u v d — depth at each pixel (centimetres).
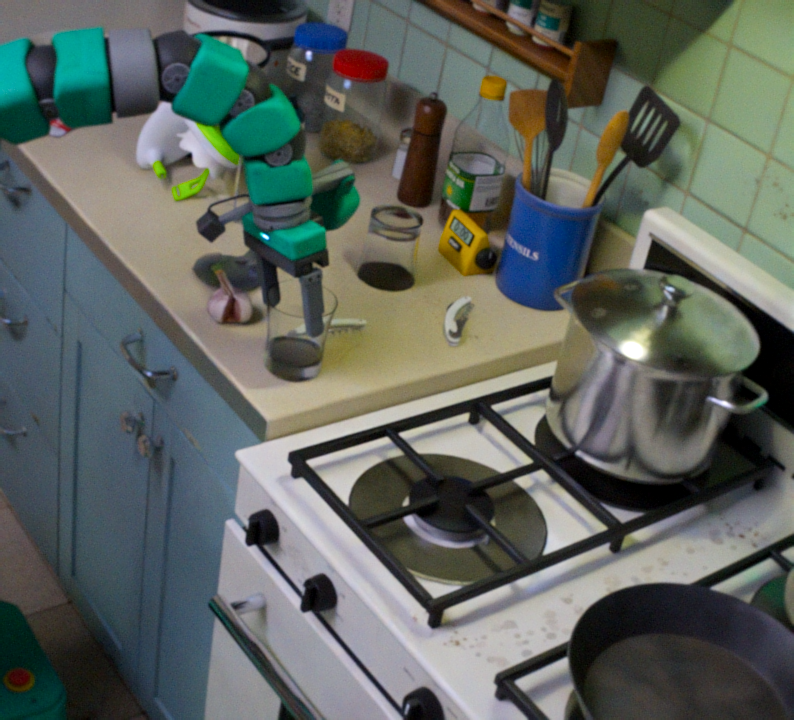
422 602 126.7
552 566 138.9
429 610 126.0
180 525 183.1
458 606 131.3
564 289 156.3
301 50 225.9
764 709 119.8
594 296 147.2
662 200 177.0
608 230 184.0
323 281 175.5
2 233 217.5
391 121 219.7
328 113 215.6
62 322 202.5
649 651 124.3
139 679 208.8
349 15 225.1
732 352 142.4
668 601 126.4
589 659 121.1
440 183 207.9
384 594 130.9
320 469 146.1
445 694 122.0
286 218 142.3
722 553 145.5
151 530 190.1
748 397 159.4
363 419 155.5
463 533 138.6
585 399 146.0
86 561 219.1
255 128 135.3
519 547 140.4
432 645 126.0
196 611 185.2
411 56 214.6
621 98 178.9
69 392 205.9
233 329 161.8
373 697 132.3
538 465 147.7
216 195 191.3
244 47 205.9
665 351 139.9
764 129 160.2
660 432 143.5
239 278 169.3
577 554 137.2
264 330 162.8
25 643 199.2
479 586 129.0
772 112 158.5
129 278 170.5
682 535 147.1
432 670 123.3
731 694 120.9
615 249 183.7
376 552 131.6
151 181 191.7
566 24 180.4
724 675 123.0
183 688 196.1
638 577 139.7
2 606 204.9
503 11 194.3
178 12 232.3
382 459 149.6
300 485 143.1
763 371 156.7
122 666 214.1
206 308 162.0
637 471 146.6
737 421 161.9
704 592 126.5
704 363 139.8
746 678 123.1
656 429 143.3
